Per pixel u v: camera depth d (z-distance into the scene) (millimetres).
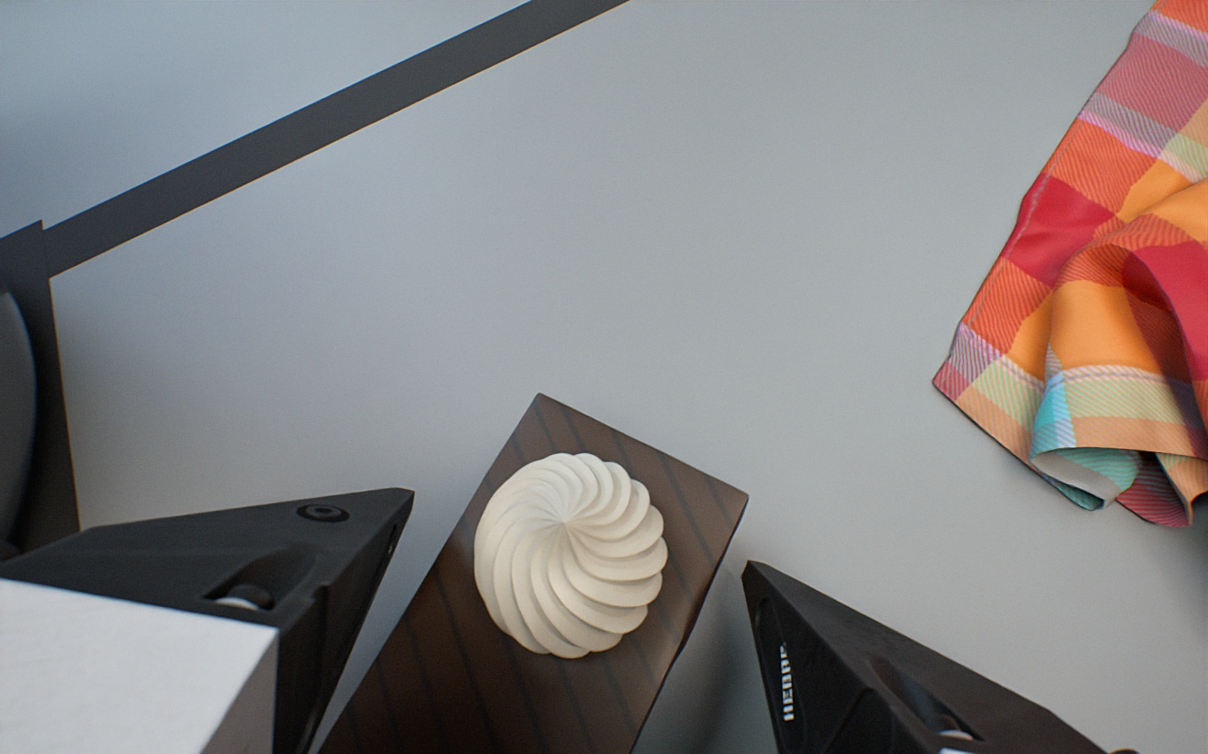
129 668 54
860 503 158
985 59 211
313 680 83
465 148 225
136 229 229
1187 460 142
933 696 86
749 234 195
